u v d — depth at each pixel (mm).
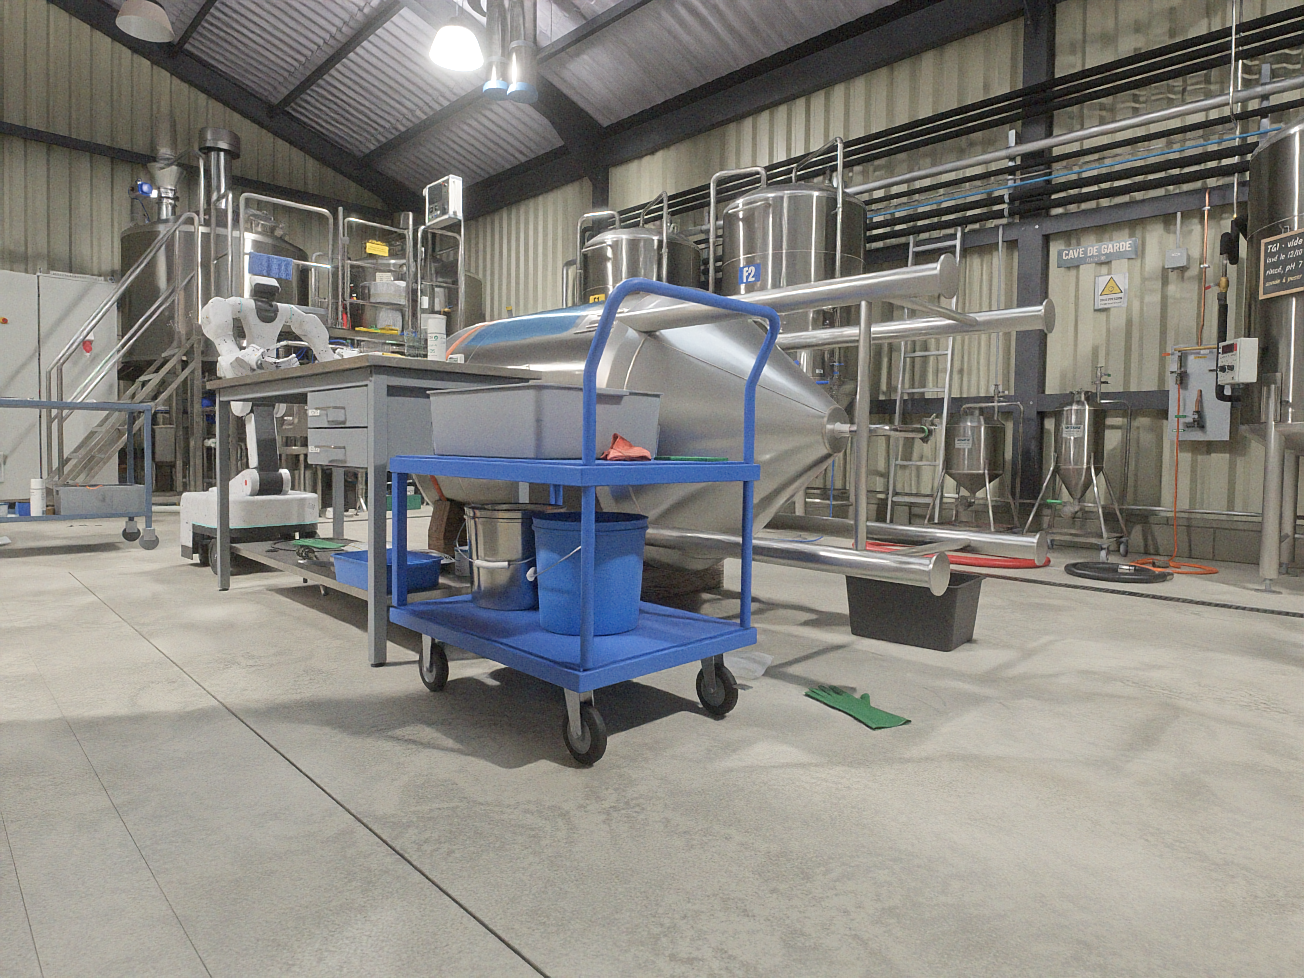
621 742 1671
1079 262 5233
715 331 2648
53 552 4250
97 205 8676
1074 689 2082
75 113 8492
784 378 2540
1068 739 1718
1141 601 3326
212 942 976
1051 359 5378
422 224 8882
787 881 1141
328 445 2393
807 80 6634
